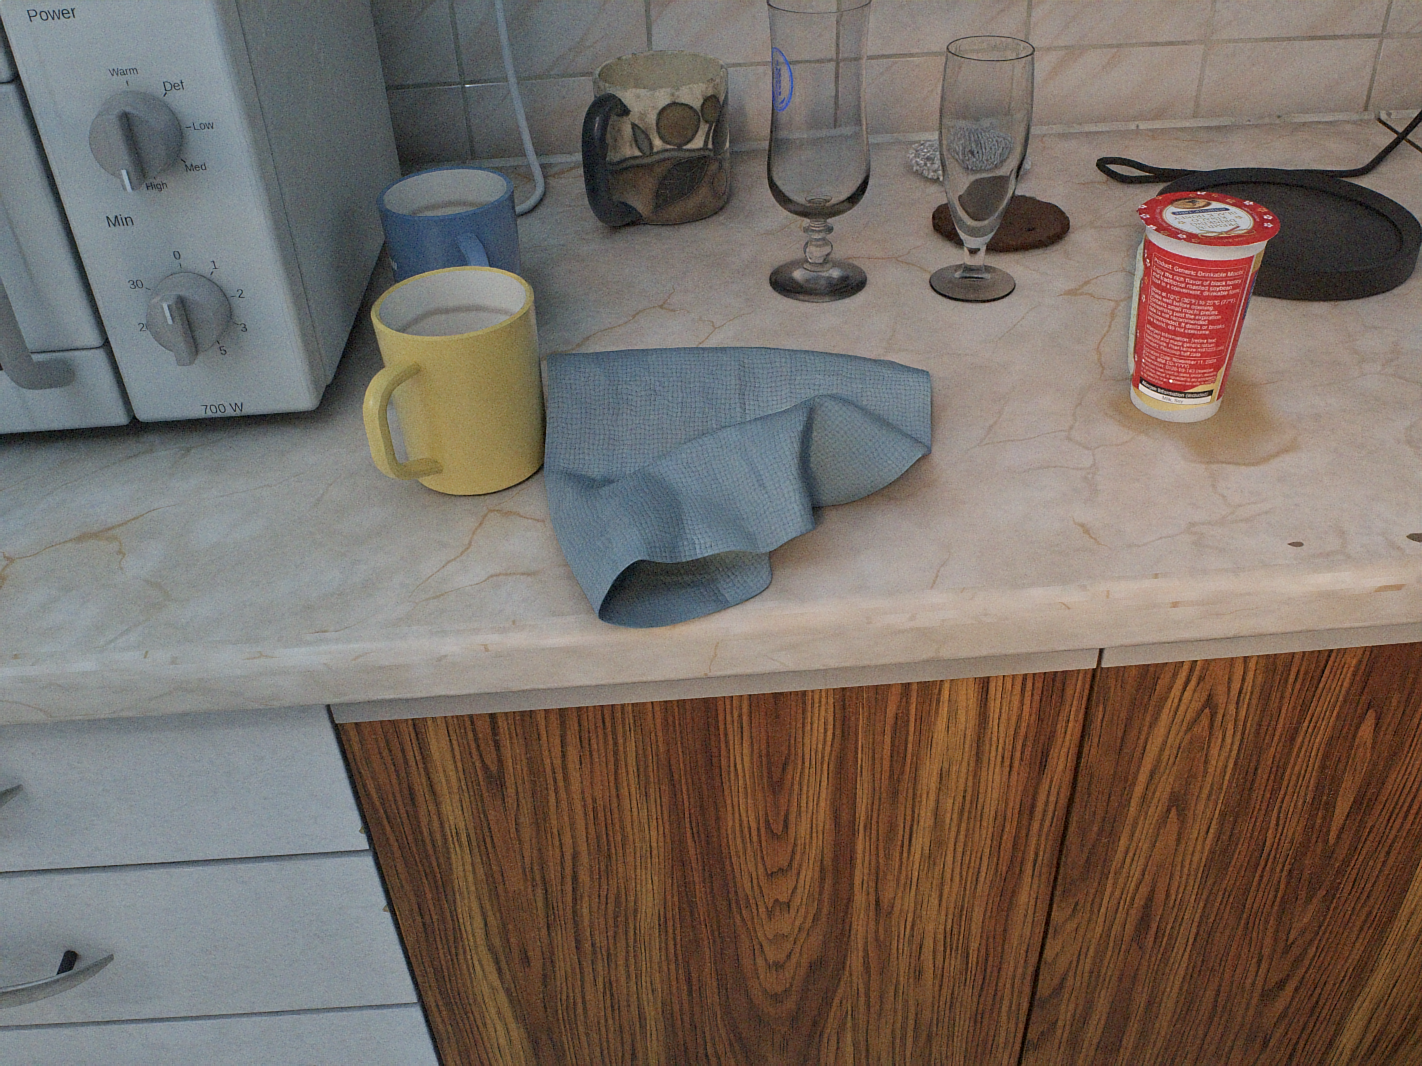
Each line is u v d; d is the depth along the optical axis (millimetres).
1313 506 641
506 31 955
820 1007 847
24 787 683
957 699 685
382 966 792
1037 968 847
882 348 788
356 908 758
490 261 765
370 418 613
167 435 742
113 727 660
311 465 710
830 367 698
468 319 696
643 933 788
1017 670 672
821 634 598
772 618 595
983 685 680
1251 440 690
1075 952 829
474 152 1061
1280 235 861
